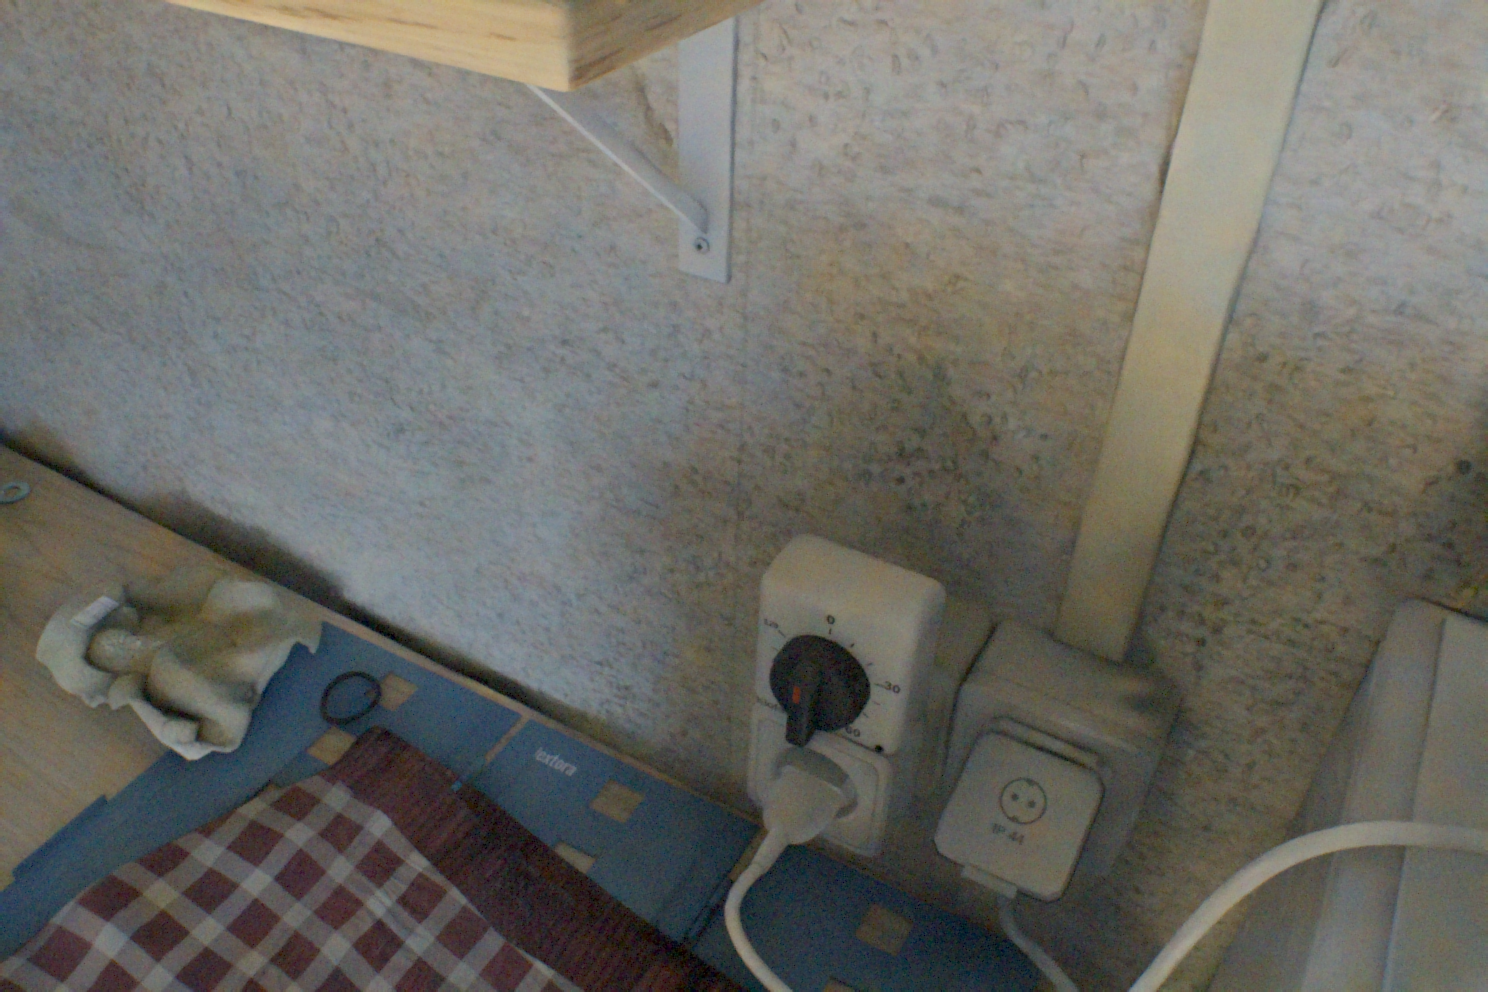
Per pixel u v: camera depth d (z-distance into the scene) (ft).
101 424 2.791
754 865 1.569
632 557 2.065
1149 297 1.317
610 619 2.188
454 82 1.711
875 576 1.522
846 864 2.122
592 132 1.312
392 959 1.912
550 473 2.058
